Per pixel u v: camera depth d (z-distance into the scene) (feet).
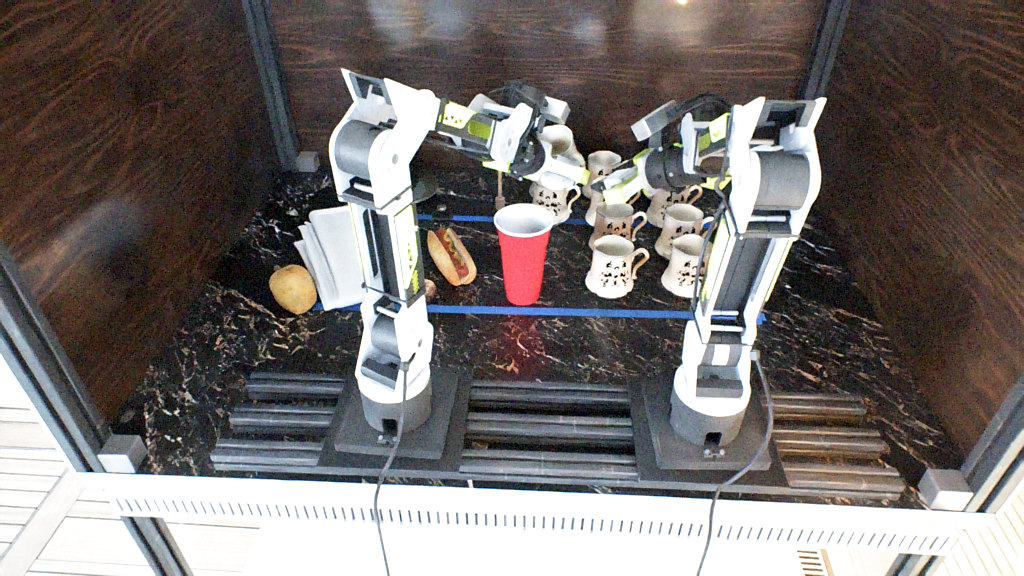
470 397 3.193
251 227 4.535
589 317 3.773
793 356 3.516
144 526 3.251
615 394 3.171
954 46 3.147
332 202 4.795
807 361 3.486
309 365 3.476
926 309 3.296
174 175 3.655
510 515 2.809
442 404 3.033
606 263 3.742
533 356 3.522
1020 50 2.717
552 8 4.444
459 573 4.602
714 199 4.807
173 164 3.642
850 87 4.182
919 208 3.383
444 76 4.766
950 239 3.124
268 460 2.894
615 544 4.769
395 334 2.729
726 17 4.421
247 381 3.387
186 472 2.950
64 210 2.828
